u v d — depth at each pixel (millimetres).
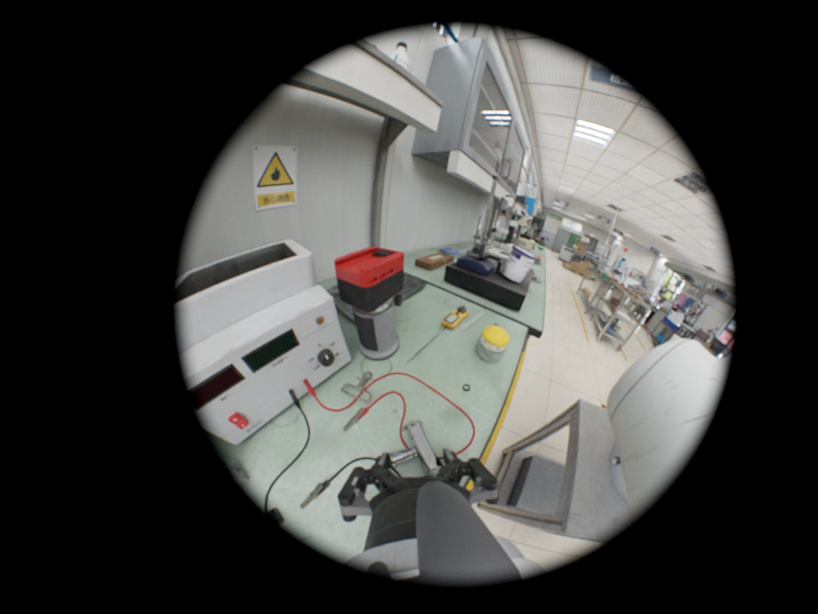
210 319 71
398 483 86
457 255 998
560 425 433
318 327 186
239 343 87
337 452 141
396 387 258
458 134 442
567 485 199
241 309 108
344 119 266
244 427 80
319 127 228
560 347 1627
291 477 85
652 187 1330
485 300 575
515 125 714
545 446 744
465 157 520
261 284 128
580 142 1461
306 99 144
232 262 147
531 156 2390
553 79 592
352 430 175
